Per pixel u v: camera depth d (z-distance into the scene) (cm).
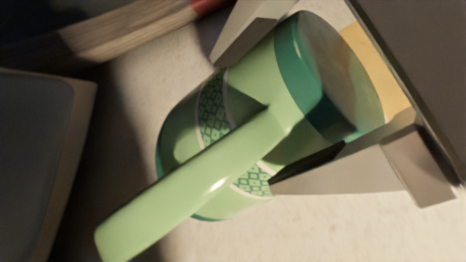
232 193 9.4
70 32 35.6
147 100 34.0
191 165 5.6
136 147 30.3
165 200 5.3
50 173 22.1
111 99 35.5
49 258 25.7
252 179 9.0
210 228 23.6
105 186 28.4
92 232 26.0
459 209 20.4
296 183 6.5
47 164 22.1
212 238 23.1
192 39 38.5
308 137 8.1
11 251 18.7
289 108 8.0
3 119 21.3
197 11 37.3
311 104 7.8
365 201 22.4
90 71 39.8
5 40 49.8
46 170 21.9
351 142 6.9
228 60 8.6
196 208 5.4
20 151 21.2
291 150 8.3
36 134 22.4
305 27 10.1
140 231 5.2
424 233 20.1
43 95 24.2
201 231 23.7
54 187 26.8
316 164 6.3
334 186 5.8
